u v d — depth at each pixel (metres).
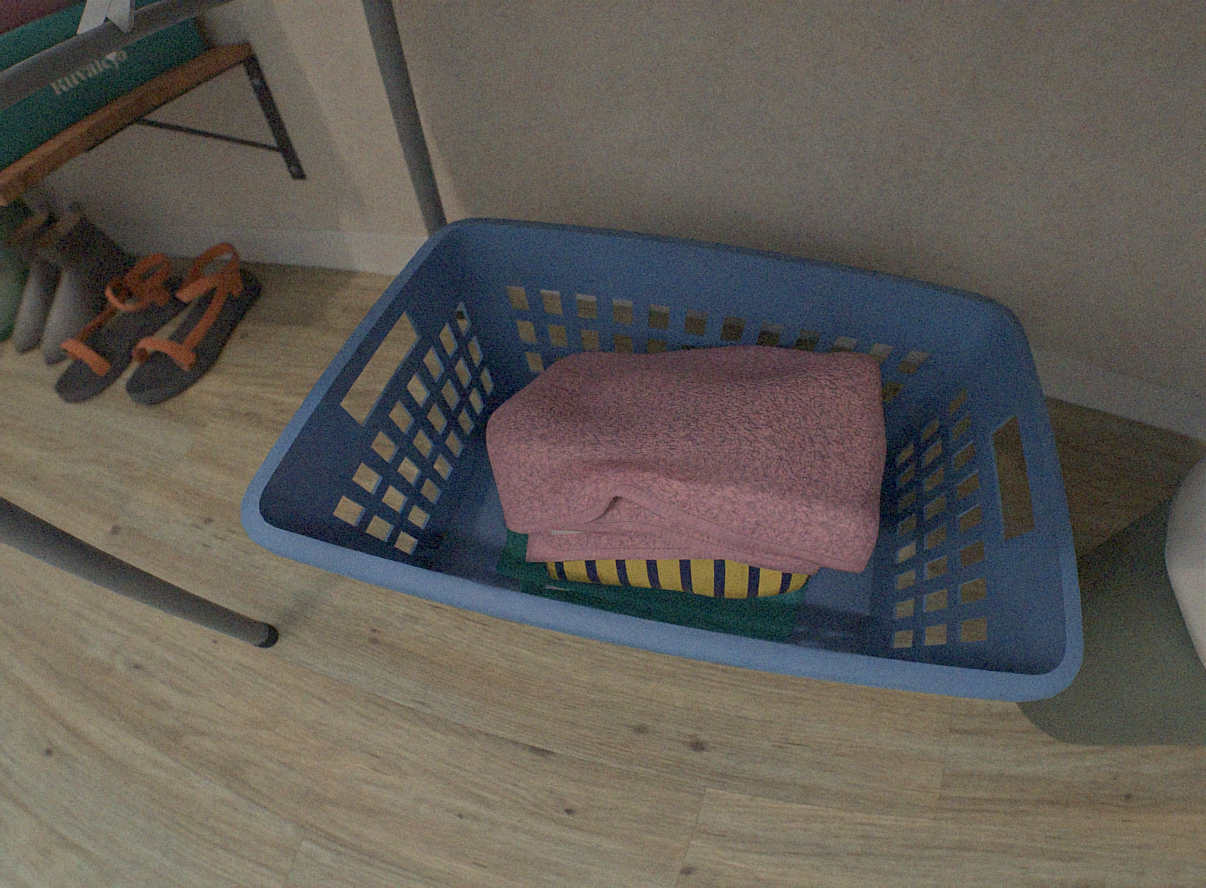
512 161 0.585
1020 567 0.316
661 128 0.508
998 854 0.356
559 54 0.457
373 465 0.426
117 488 0.589
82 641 0.473
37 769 0.386
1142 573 0.302
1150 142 0.347
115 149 0.664
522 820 0.401
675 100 0.476
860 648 0.477
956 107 0.397
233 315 0.739
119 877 0.337
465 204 0.658
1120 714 0.313
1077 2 0.279
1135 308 0.498
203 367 0.690
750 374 0.448
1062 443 0.609
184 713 0.440
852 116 0.440
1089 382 0.605
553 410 0.438
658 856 0.382
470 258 0.499
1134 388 0.584
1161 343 0.520
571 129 0.532
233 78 0.530
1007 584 0.323
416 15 0.439
